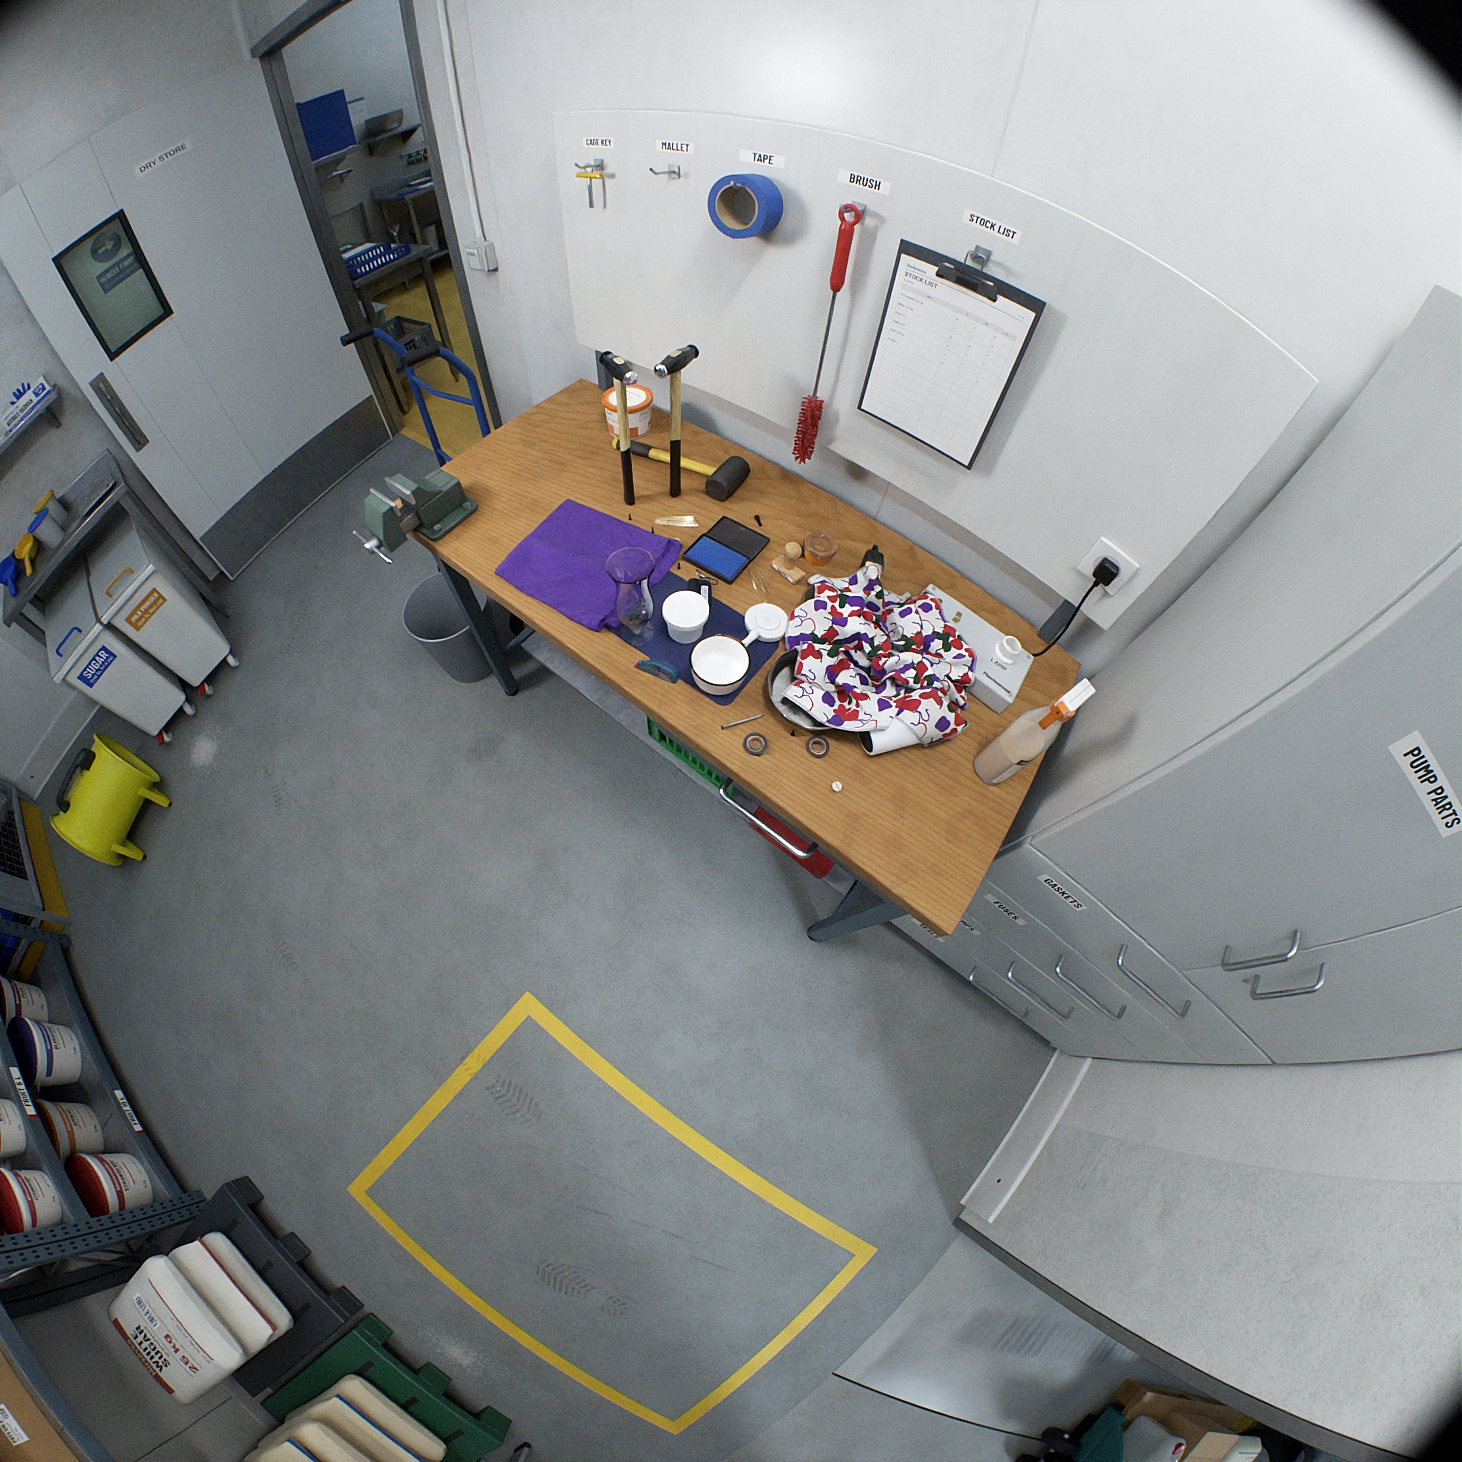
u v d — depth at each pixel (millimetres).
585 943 1601
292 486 2180
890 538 1064
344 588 2126
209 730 1852
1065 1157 1069
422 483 993
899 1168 1326
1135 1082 1040
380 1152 1303
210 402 1542
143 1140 1085
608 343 1112
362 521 2291
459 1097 1399
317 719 1877
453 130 783
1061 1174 1030
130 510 1365
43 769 1689
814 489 1115
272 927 1565
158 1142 1179
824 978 1568
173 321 1164
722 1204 1294
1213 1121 708
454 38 518
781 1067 1464
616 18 428
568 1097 1418
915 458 884
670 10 392
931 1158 1333
